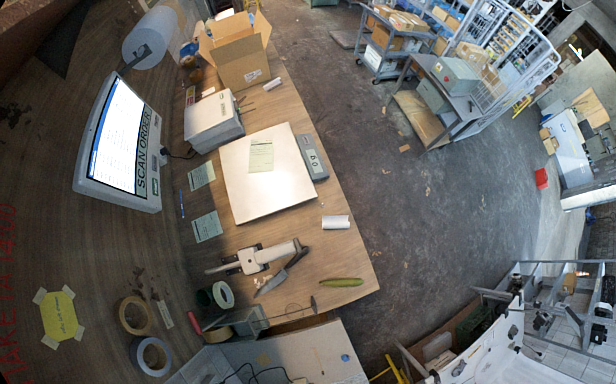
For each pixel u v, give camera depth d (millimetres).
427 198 1702
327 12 2679
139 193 310
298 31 2405
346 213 756
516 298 712
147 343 218
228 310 615
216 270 464
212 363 470
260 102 892
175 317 422
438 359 1005
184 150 822
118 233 335
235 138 811
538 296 841
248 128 850
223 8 2205
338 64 2151
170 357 250
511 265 1463
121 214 370
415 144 1855
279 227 738
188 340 409
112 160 230
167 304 421
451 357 924
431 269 1519
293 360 583
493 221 1635
